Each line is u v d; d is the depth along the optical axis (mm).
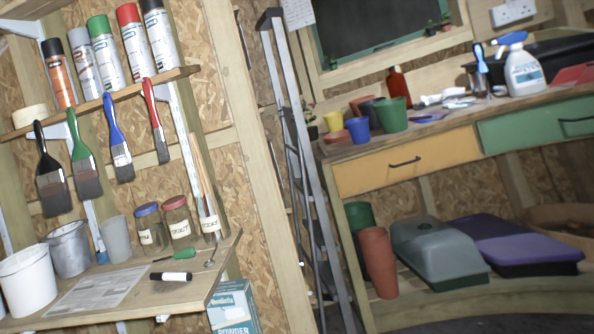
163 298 904
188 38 1374
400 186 2271
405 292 1796
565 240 1788
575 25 2048
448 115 1684
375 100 1940
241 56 1269
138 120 1495
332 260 1823
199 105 1393
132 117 1503
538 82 1619
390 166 1646
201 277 939
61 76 1187
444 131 1641
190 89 1296
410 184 2265
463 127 1634
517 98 1624
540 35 2053
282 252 1264
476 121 1632
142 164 1427
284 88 2291
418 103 2055
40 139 1156
